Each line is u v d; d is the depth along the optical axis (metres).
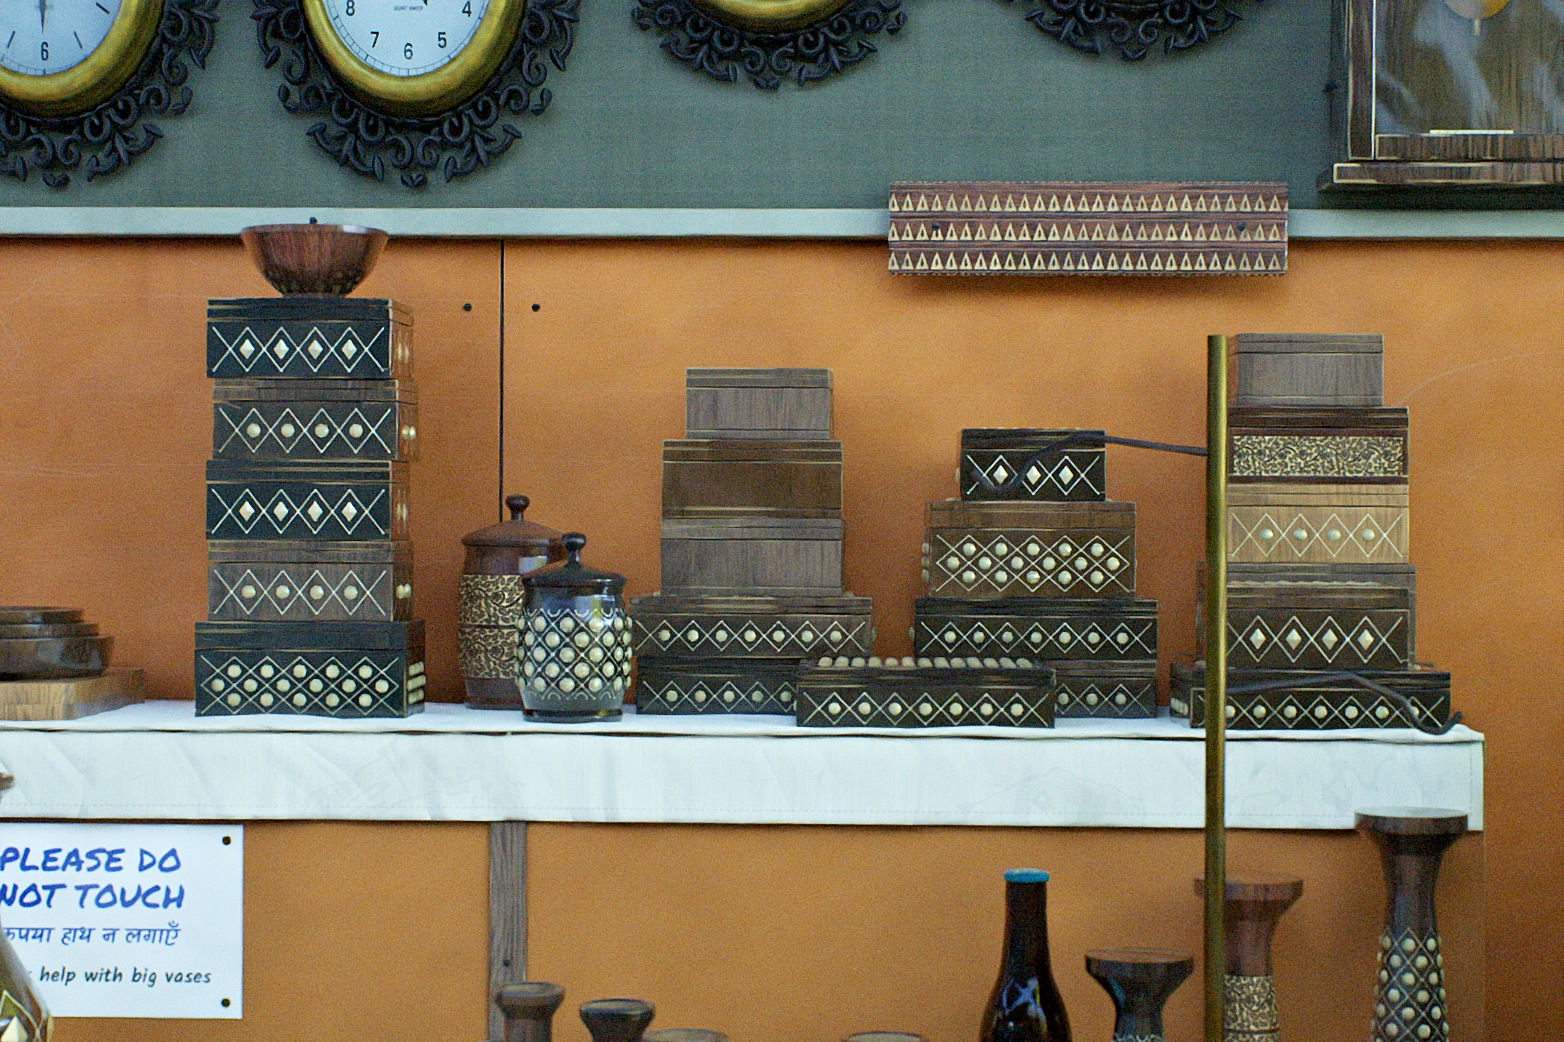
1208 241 2.555
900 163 2.606
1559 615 2.603
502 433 2.643
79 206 2.632
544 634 2.347
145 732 2.329
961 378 2.621
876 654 2.623
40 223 2.612
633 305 2.631
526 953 2.322
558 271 2.633
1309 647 2.319
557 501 2.633
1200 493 2.613
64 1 2.575
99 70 2.556
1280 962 2.302
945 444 2.621
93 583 2.647
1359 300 2.609
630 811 2.308
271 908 2.329
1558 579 2.603
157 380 2.645
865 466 2.624
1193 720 2.304
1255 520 2.463
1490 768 2.605
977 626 2.457
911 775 2.303
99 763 2.321
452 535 2.636
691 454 2.478
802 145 2.609
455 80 2.547
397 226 2.601
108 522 2.647
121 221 2.609
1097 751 2.299
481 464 2.635
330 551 2.403
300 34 2.596
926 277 2.622
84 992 2.333
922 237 2.564
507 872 2.319
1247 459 2.463
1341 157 2.520
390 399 2.403
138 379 2.646
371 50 2.567
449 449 2.636
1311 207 2.595
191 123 2.628
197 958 2.330
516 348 2.634
